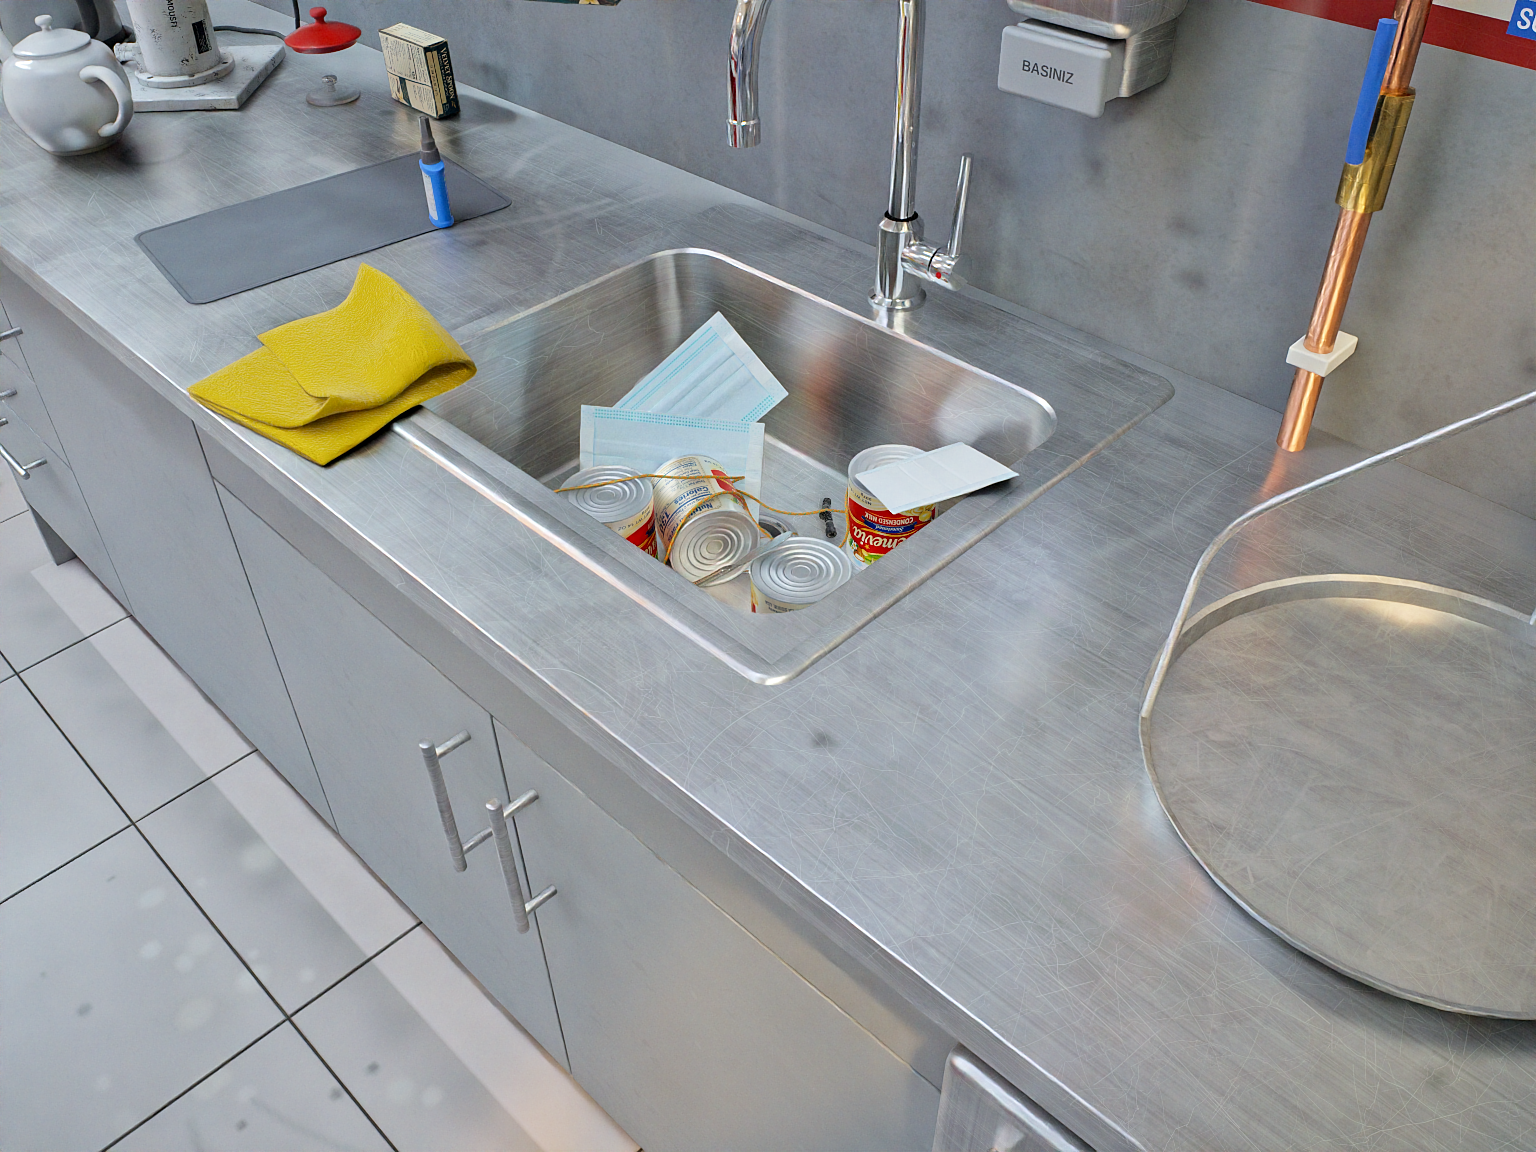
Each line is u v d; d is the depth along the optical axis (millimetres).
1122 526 925
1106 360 1093
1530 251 844
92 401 1519
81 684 2098
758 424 1177
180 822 1874
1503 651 814
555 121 1542
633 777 786
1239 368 1048
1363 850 697
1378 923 661
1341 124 895
